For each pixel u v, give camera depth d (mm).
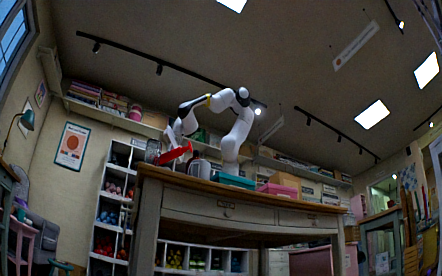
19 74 1467
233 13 2016
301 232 868
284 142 4026
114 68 2659
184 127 1306
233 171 1202
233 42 2312
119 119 2767
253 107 3234
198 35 2257
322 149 4181
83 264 2027
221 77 2769
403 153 3929
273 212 838
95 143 2673
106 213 2293
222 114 3423
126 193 2641
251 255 3146
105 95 2745
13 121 1506
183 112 1244
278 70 2594
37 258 1276
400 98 2643
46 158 2225
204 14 2042
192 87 2950
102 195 2173
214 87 2931
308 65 2469
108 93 2779
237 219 750
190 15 2054
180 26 2164
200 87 2943
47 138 2316
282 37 2193
